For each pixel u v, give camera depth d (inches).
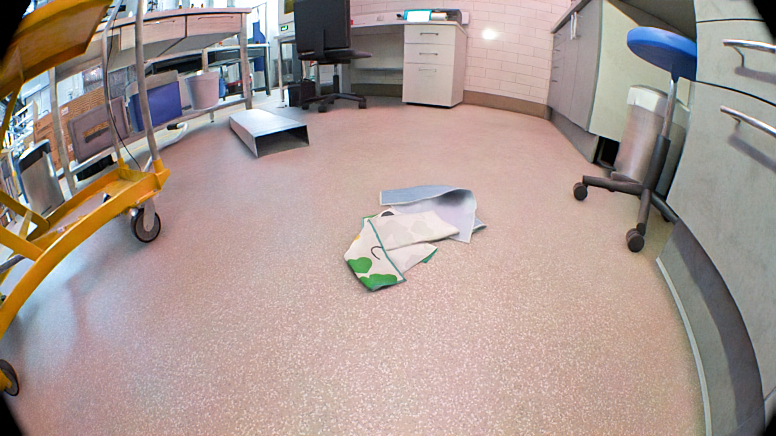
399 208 23.55
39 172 17.45
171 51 46.26
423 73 73.50
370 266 17.08
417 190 24.74
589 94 36.00
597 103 34.94
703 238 9.00
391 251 18.51
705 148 8.69
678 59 10.60
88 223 11.36
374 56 92.28
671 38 9.15
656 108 22.37
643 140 26.39
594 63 32.05
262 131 36.55
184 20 35.26
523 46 74.37
